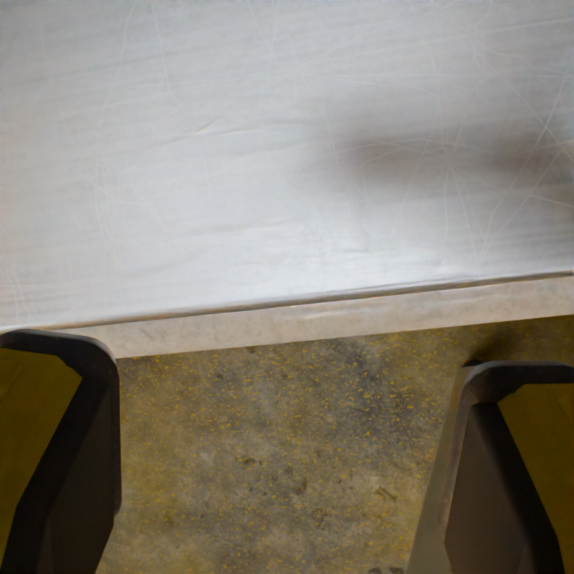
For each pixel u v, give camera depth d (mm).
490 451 98
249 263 192
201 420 1212
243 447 1208
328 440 1182
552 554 85
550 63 172
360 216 185
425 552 728
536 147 176
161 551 1268
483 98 176
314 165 185
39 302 204
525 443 98
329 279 189
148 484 1249
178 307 197
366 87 180
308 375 1168
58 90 192
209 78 185
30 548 82
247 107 185
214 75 185
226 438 1210
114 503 113
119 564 1287
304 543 1221
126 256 197
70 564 95
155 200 193
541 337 1099
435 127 179
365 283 188
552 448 96
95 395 101
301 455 1194
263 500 1219
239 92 185
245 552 1242
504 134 176
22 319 206
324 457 1188
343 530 1206
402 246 185
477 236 182
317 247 188
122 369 1219
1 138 197
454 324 247
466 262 183
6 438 92
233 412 1200
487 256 182
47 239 200
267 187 188
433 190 181
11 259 203
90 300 201
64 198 197
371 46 178
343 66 180
